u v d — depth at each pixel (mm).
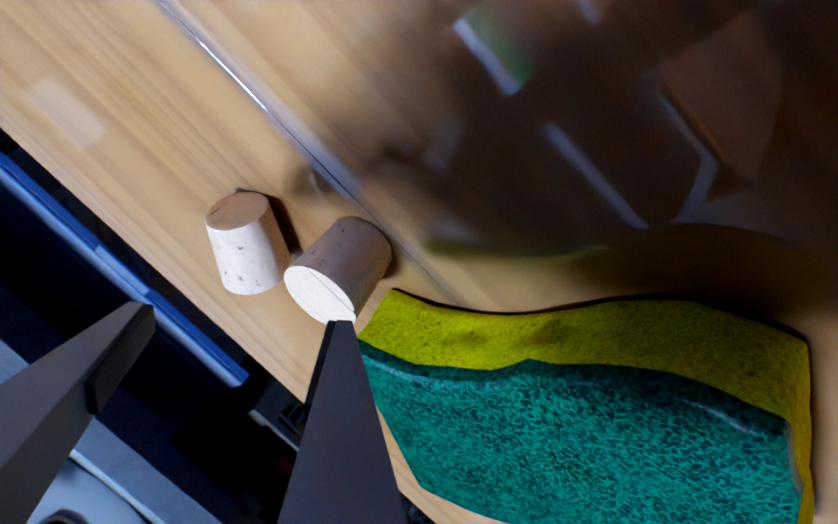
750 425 142
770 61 121
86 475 732
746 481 154
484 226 180
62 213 798
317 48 167
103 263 809
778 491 152
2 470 116
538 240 174
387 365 197
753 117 129
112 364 150
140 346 165
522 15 137
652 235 157
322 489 116
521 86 148
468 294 201
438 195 180
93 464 714
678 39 126
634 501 183
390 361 197
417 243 197
